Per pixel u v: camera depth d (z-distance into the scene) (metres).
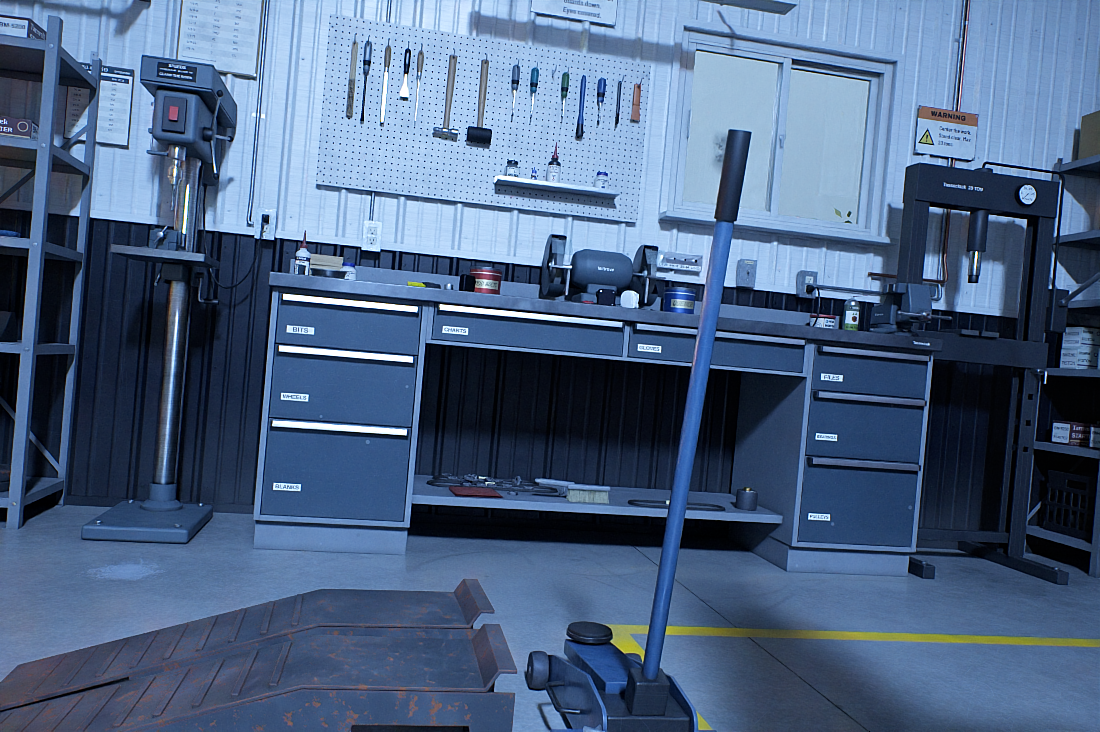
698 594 2.800
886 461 3.290
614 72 3.654
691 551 3.466
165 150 3.367
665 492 3.656
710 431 3.797
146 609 2.177
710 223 3.732
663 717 1.477
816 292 3.871
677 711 1.505
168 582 2.424
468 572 2.823
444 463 3.601
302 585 2.508
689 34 3.764
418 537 3.283
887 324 3.291
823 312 3.903
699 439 3.807
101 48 3.299
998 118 4.043
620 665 1.689
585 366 3.703
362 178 3.472
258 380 3.454
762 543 3.462
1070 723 1.953
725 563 3.299
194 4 3.351
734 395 3.833
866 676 2.147
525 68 3.583
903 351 3.282
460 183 3.545
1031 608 3.011
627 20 3.699
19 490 2.870
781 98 3.856
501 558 3.059
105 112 3.303
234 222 3.422
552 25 3.639
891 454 3.283
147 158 3.356
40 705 1.479
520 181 3.491
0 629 1.954
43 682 1.615
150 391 3.379
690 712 1.494
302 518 2.884
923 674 2.201
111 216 3.318
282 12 3.436
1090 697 2.140
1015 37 4.049
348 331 2.896
